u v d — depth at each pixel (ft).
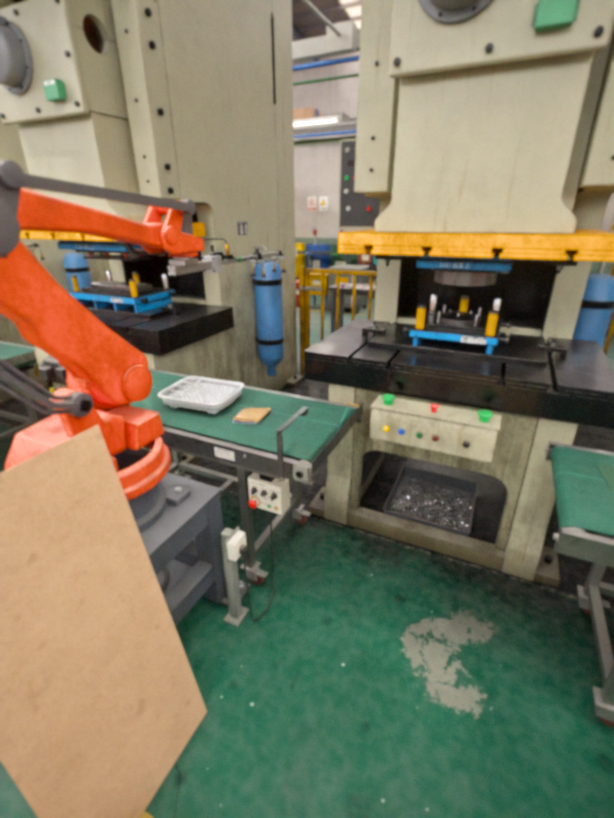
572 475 5.082
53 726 3.494
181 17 8.130
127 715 4.144
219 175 9.917
